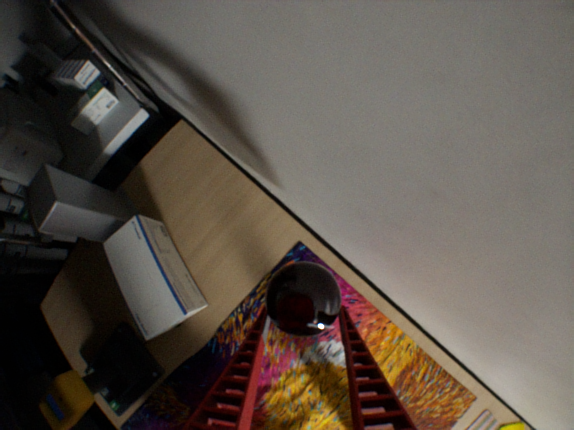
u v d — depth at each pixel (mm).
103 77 431
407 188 93
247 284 371
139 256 306
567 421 96
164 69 237
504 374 164
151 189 421
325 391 320
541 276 54
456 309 151
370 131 82
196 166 425
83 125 397
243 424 88
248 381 110
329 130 105
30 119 340
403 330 337
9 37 416
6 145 259
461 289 119
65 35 606
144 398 324
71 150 420
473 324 143
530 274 58
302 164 173
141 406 318
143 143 678
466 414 279
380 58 51
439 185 74
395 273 216
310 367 332
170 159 433
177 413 316
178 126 451
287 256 377
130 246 311
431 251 118
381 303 351
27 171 330
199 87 199
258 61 95
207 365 339
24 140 291
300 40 66
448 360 315
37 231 377
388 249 176
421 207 94
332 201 191
